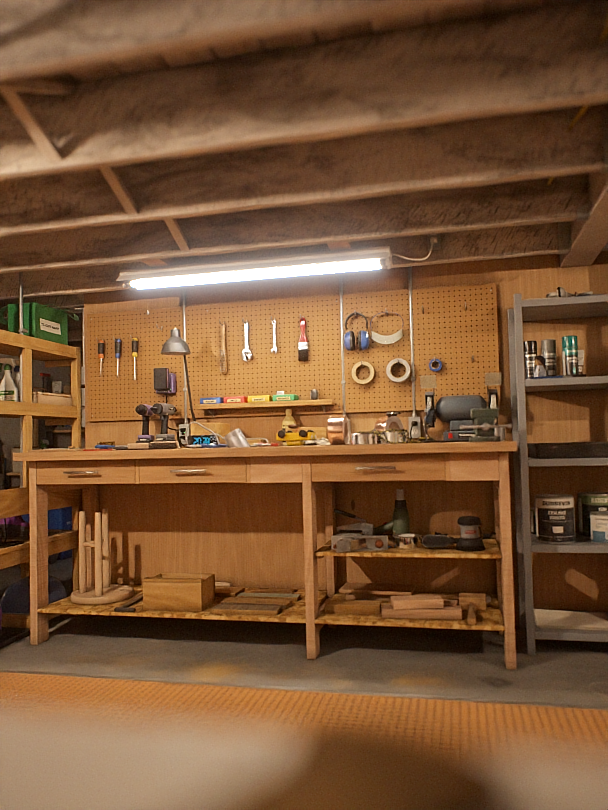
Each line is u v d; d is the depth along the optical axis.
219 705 2.280
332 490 3.247
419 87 1.633
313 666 2.668
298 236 2.637
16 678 2.598
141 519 3.560
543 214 2.424
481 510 3.160
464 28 1.612
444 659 2.713
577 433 3.075
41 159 1.871
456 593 3.160
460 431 2.998
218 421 3.480
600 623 2.799
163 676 2.596
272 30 1.273
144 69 1.801
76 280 3.371
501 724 2.074
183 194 2.262
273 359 3.395
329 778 0.243
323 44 1.692
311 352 3.350
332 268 2.823
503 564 2.595
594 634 2.680
